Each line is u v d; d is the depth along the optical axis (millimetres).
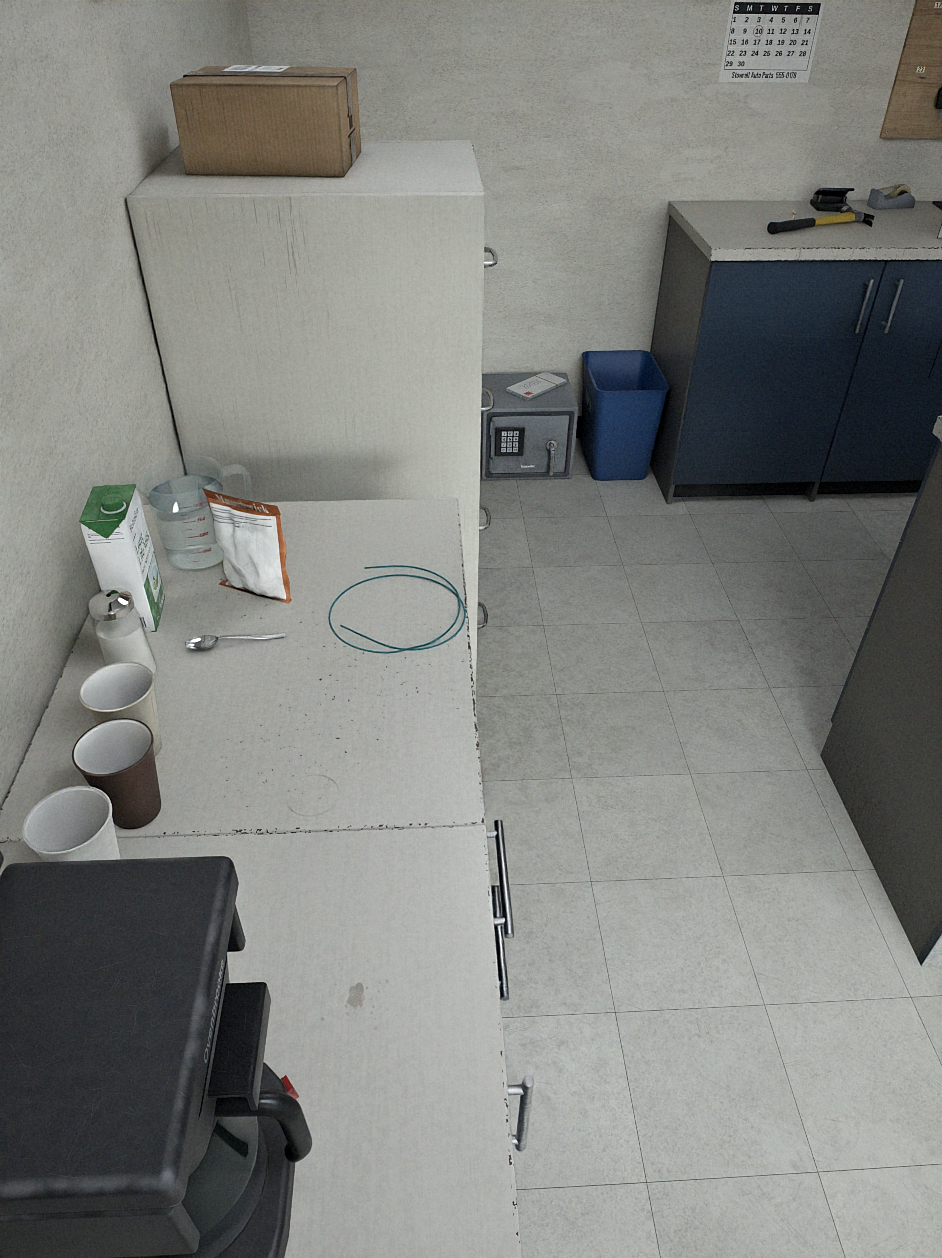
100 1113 451
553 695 2440
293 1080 771
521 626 2673
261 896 915
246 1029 538
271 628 1255
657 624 2685
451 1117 748
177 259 1558
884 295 2745
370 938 879
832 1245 1432
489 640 2622
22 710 1078
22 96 1116
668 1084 1632
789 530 3096
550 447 3238
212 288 1593
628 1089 1625
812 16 2724
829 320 2789
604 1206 1476
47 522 1165
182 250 1548
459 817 997
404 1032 805
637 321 3326
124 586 1190
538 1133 1565
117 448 1439
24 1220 445
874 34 2763
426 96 2816
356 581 1343
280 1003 826
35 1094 458
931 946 1777
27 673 1095
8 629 1048
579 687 2466
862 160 3000
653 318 3321
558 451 3285
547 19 2698
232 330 1644
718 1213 1468
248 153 1586
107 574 1174
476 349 1692
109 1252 483
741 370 2883
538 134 2902
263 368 1695
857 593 2813
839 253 2644
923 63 2807
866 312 2777
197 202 1500
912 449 3106
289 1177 681
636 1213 1468
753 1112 1594
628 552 2984
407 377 1721
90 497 1164
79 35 1312
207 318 1627
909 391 2961
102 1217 447
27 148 1128
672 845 2051
